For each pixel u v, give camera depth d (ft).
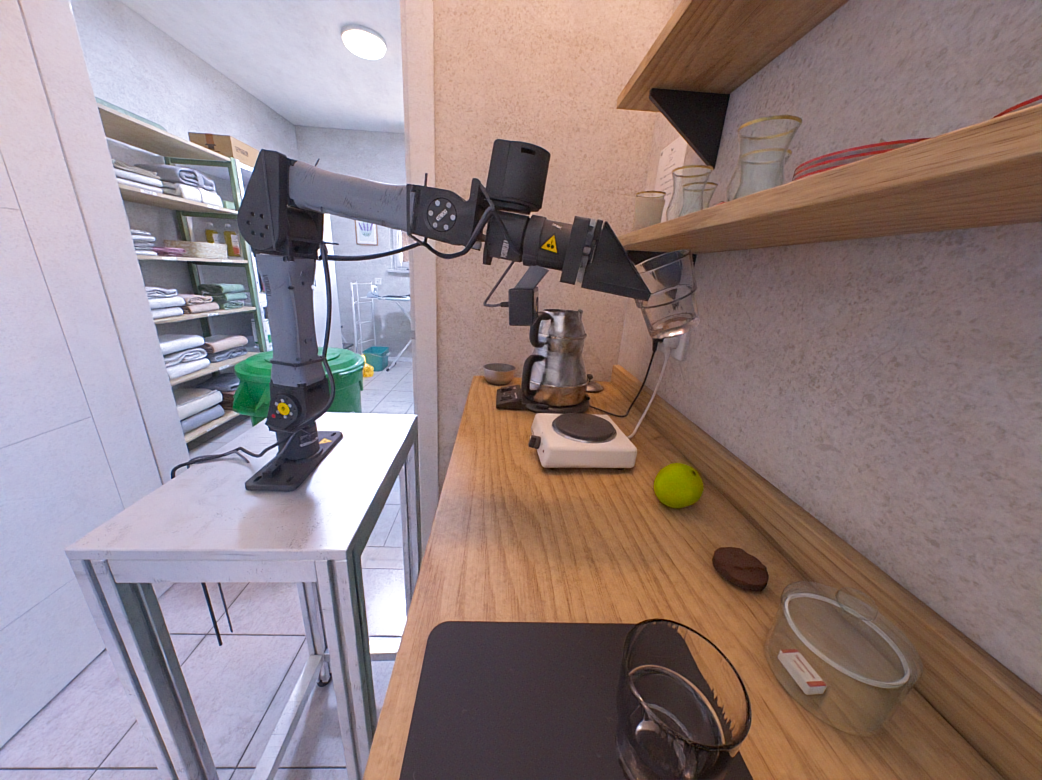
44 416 3.020
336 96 10.162
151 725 1.641
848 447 1.331
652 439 2.524
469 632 1.090
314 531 1.468
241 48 8.097
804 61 1.608
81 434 3.296
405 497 2.767
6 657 2.847
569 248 1.271
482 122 3.179
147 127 5.917
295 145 12.599
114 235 3.594
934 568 1.059
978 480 0.971
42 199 2.944
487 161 3.277
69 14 3.150
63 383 3.142
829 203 0.815
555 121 3.192
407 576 3.018
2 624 2.815
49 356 3.036
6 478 2.801
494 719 0.881
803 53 1.616
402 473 2.698
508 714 0.893
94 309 3.357
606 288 1.340
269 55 8.311
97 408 3.419
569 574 1.339
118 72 6.807
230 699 3.254
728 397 2.032
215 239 8.549
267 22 7.157
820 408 1.453
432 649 1.035
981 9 1.008
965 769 0.849
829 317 1.431
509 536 1.515
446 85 3.086
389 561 4.877
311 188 1.440
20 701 2.945
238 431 8.278
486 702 0.915
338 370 5.570
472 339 3.801
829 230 1.175
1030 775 0.802
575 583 1.301
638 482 1.976
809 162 0.978
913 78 1.171
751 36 1.631
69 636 3.272
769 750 0.863
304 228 1.600
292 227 1.533
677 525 1.644
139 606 1.506
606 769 0.803
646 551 1.475
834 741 0.887
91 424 3.374
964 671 0.920
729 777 0.802
